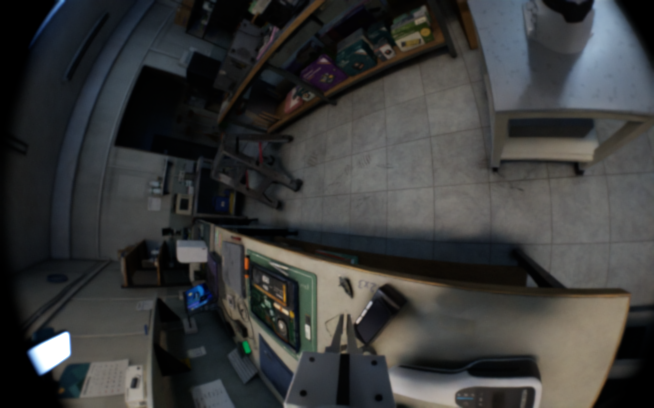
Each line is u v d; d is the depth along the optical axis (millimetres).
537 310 147
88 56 871
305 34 825
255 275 620
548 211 562
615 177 330
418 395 179
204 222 1556
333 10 674
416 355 247
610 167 347
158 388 323
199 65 1203
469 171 840
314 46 1439
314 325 415
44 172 670
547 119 390
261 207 2389
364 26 1142
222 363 682
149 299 1049
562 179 520
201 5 1936
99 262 1306
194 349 715
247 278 721
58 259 847
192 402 397
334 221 1453
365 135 1327
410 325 265
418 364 241
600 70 140
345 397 97
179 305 1127
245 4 942
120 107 1545
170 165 2239
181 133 4175
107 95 1362
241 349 670
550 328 129
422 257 970
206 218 2669
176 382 459
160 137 3774
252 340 658
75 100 957
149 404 209
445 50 924
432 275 708
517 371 122
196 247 1292
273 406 497
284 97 1923
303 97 1535
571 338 104
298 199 1810
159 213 2105
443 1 897
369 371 131
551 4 132
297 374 124
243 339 771
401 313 279
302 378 120
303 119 1919
